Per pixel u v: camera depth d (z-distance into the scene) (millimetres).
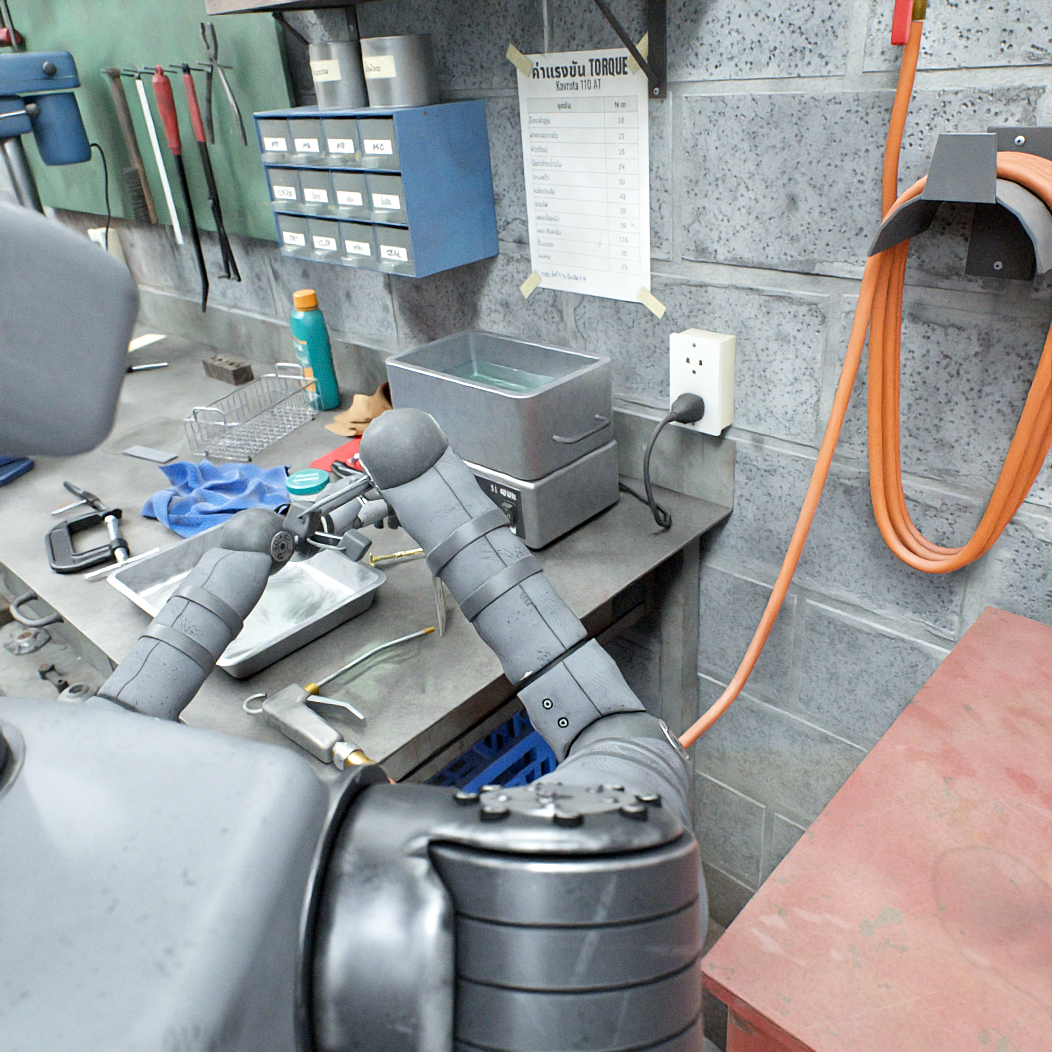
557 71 1111
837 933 597
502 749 1353
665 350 1174
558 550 1136
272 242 1728
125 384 1874
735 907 1556
